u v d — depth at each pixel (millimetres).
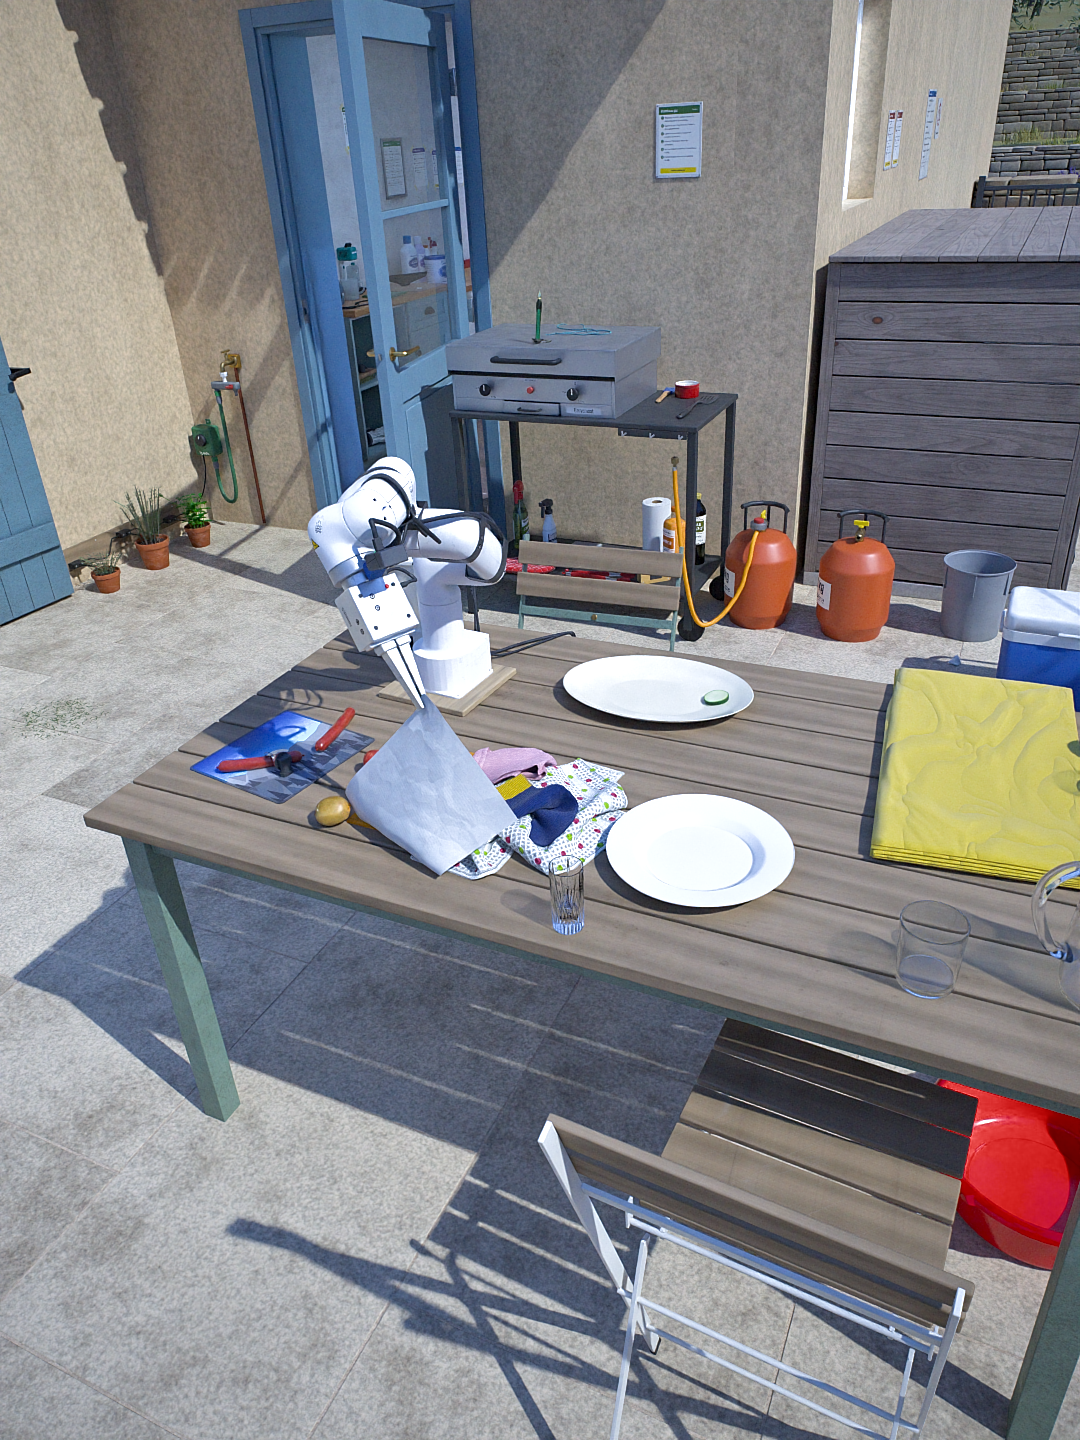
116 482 4795
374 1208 1877
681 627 3842
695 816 1585
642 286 3928
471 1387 1600
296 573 4675
